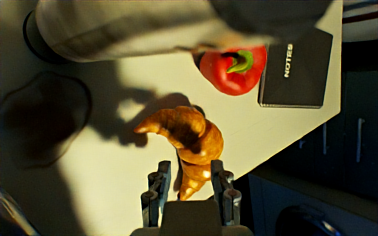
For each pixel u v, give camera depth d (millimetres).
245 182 1653
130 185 309
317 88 527
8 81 222
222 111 386
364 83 1047
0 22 214
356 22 1018
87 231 285
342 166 1234
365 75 1035
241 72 310
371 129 1083
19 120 230
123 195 306
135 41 88
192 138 299
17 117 229
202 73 326
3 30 215
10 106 225
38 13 155
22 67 226
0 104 221
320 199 1282
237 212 204
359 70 1063
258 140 452
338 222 1227
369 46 1399
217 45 68
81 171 271
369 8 956
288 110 495
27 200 244
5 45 217
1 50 216
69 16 109
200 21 58
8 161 230
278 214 1527
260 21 51
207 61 306
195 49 79
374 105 1045
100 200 289
